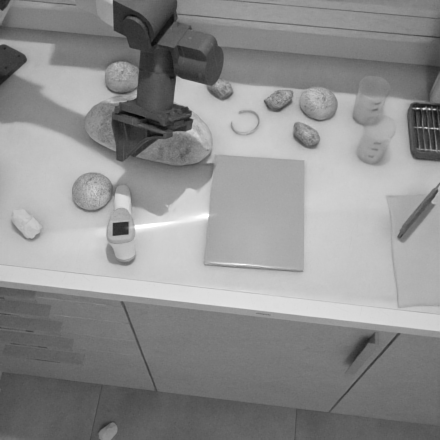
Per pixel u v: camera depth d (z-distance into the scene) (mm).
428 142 1123
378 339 1040
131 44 821
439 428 1759
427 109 1152
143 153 1077
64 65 1229
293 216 1043
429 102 1187
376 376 1298
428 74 1224
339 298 979
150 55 847
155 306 1069
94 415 1770
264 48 1248
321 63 1237
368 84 1209
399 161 1115
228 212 1046
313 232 1039
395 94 1197
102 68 1226
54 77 1213
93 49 1252
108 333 1254
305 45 1226
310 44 1222
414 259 1014
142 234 1035
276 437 1744
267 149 1127
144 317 1131
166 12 799
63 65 1229
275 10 1088
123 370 1531
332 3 1058
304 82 1211
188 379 1533
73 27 1260
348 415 1776
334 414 1777
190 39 814
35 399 1792
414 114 1156
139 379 1600
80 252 1017
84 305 1111
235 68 1228
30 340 1320
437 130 1137
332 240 1032
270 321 1066
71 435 1742
